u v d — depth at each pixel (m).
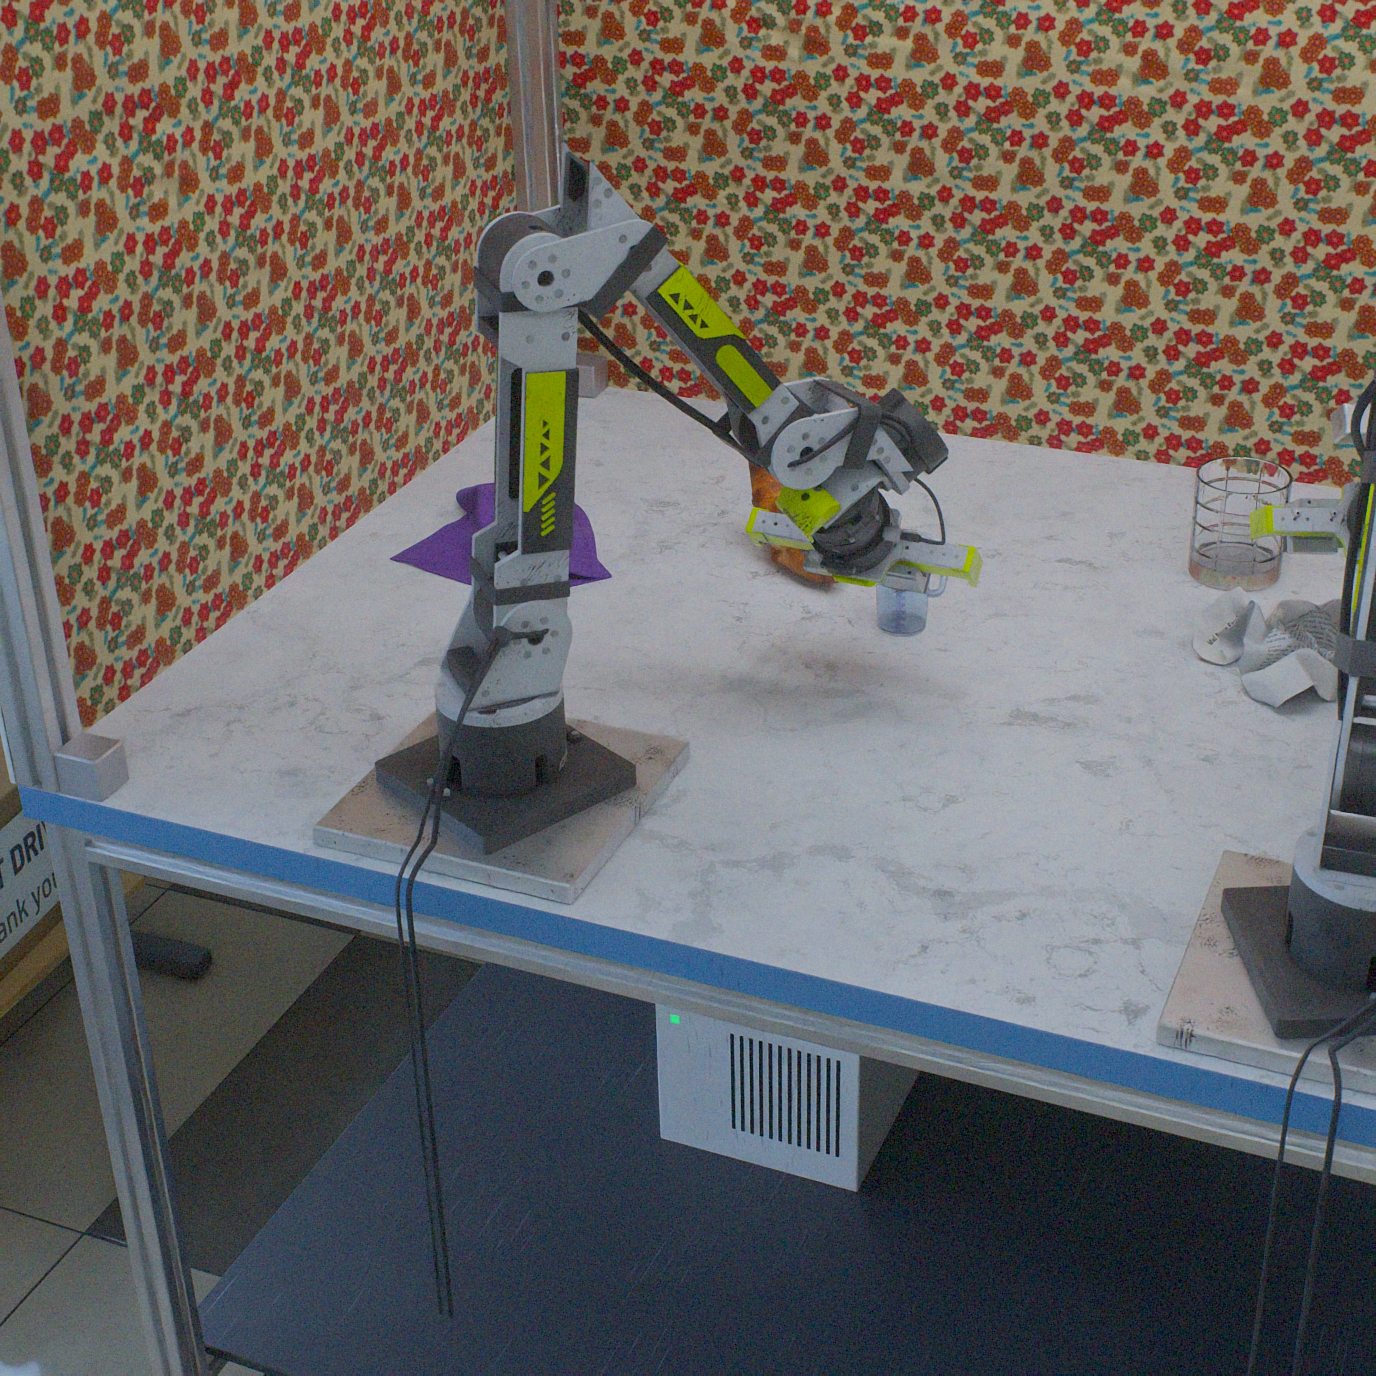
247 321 1.857
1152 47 1.972
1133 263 2.071
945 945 1.463
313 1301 2.041
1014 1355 1.959
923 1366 1.951
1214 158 1.995
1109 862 1.544
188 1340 1.981
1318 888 1.344
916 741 1.697
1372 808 1.340
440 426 2.202
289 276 1.904
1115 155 2.031
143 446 1.753
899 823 1.596
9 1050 2.749
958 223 2.124
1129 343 2.108
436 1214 2.139
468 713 1.554
